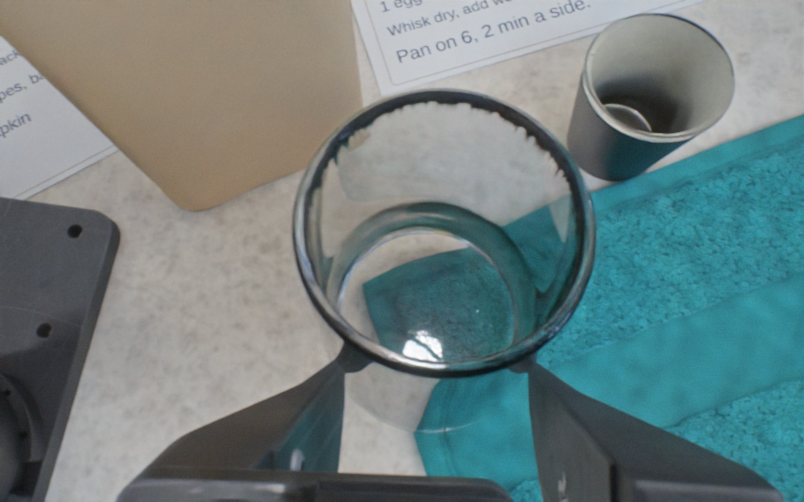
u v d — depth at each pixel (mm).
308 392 156
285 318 281
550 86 305
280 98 235
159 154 235
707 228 276
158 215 299
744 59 302
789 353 259
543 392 164
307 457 144
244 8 186
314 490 106
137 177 306
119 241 294
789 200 277
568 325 268
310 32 204
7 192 307
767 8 309
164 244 295
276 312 282
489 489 106
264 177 288
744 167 283
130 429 272
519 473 253
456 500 104
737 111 295
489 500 104
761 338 261
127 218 300
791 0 309
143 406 274
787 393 255
